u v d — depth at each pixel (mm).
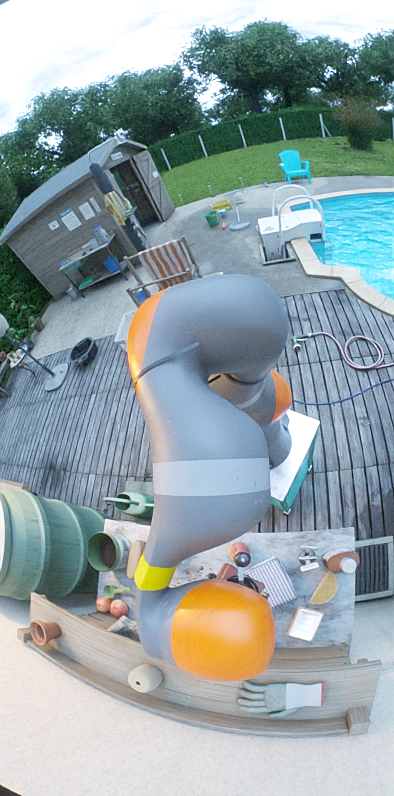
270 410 608
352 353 2061
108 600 833
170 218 5468
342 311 2327
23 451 2833
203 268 3527
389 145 6551
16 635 462
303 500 1623
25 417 3184
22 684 234
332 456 1707
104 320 3685
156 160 12109
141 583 216
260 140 10652
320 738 159
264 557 820
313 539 798
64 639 476
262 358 323
